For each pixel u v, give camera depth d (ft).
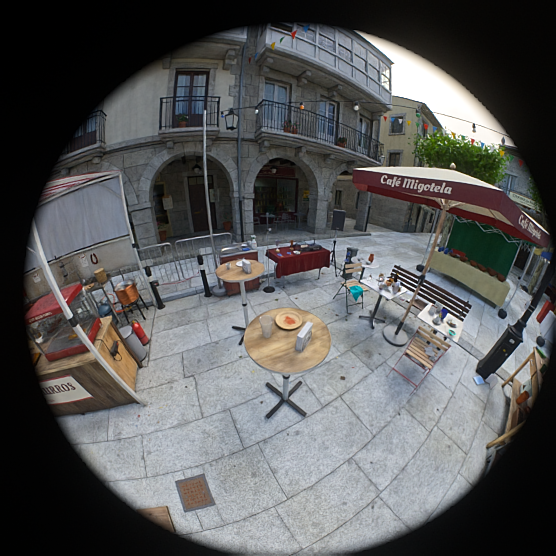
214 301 10.562
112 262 7.122
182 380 5.818
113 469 2.234
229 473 3.359
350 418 5.004
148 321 8.425
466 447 3.114
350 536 1.793
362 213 28.203
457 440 3.479
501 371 5.172
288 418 5.040
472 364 6.253
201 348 7.332
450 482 2.325
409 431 4.301
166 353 6.801
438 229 5.311
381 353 7.485
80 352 2.915
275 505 2.704
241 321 9.133
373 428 4.614
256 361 3.117
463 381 5.556
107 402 3.678
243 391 5.798
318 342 3.598
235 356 7.151
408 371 6.509
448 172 3.498
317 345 3.525
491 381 4.939
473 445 3.054
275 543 1.725
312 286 12.718
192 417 4.664
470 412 4.214
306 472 3.555
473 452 2.833
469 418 4.018
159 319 8.681
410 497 2.406
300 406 5.428
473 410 4.236
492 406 4.019
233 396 5.583
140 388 5.080
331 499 2.826
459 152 17.609
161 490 2.377
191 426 4.389
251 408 5.262
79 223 5.087
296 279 13.557
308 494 2.990
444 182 2.549
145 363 6.118
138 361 5.711
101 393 3.445
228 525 2.030
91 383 3.133
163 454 3.350
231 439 4.269
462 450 3.094
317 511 2.547
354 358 7.284
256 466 3.646
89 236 5.690
